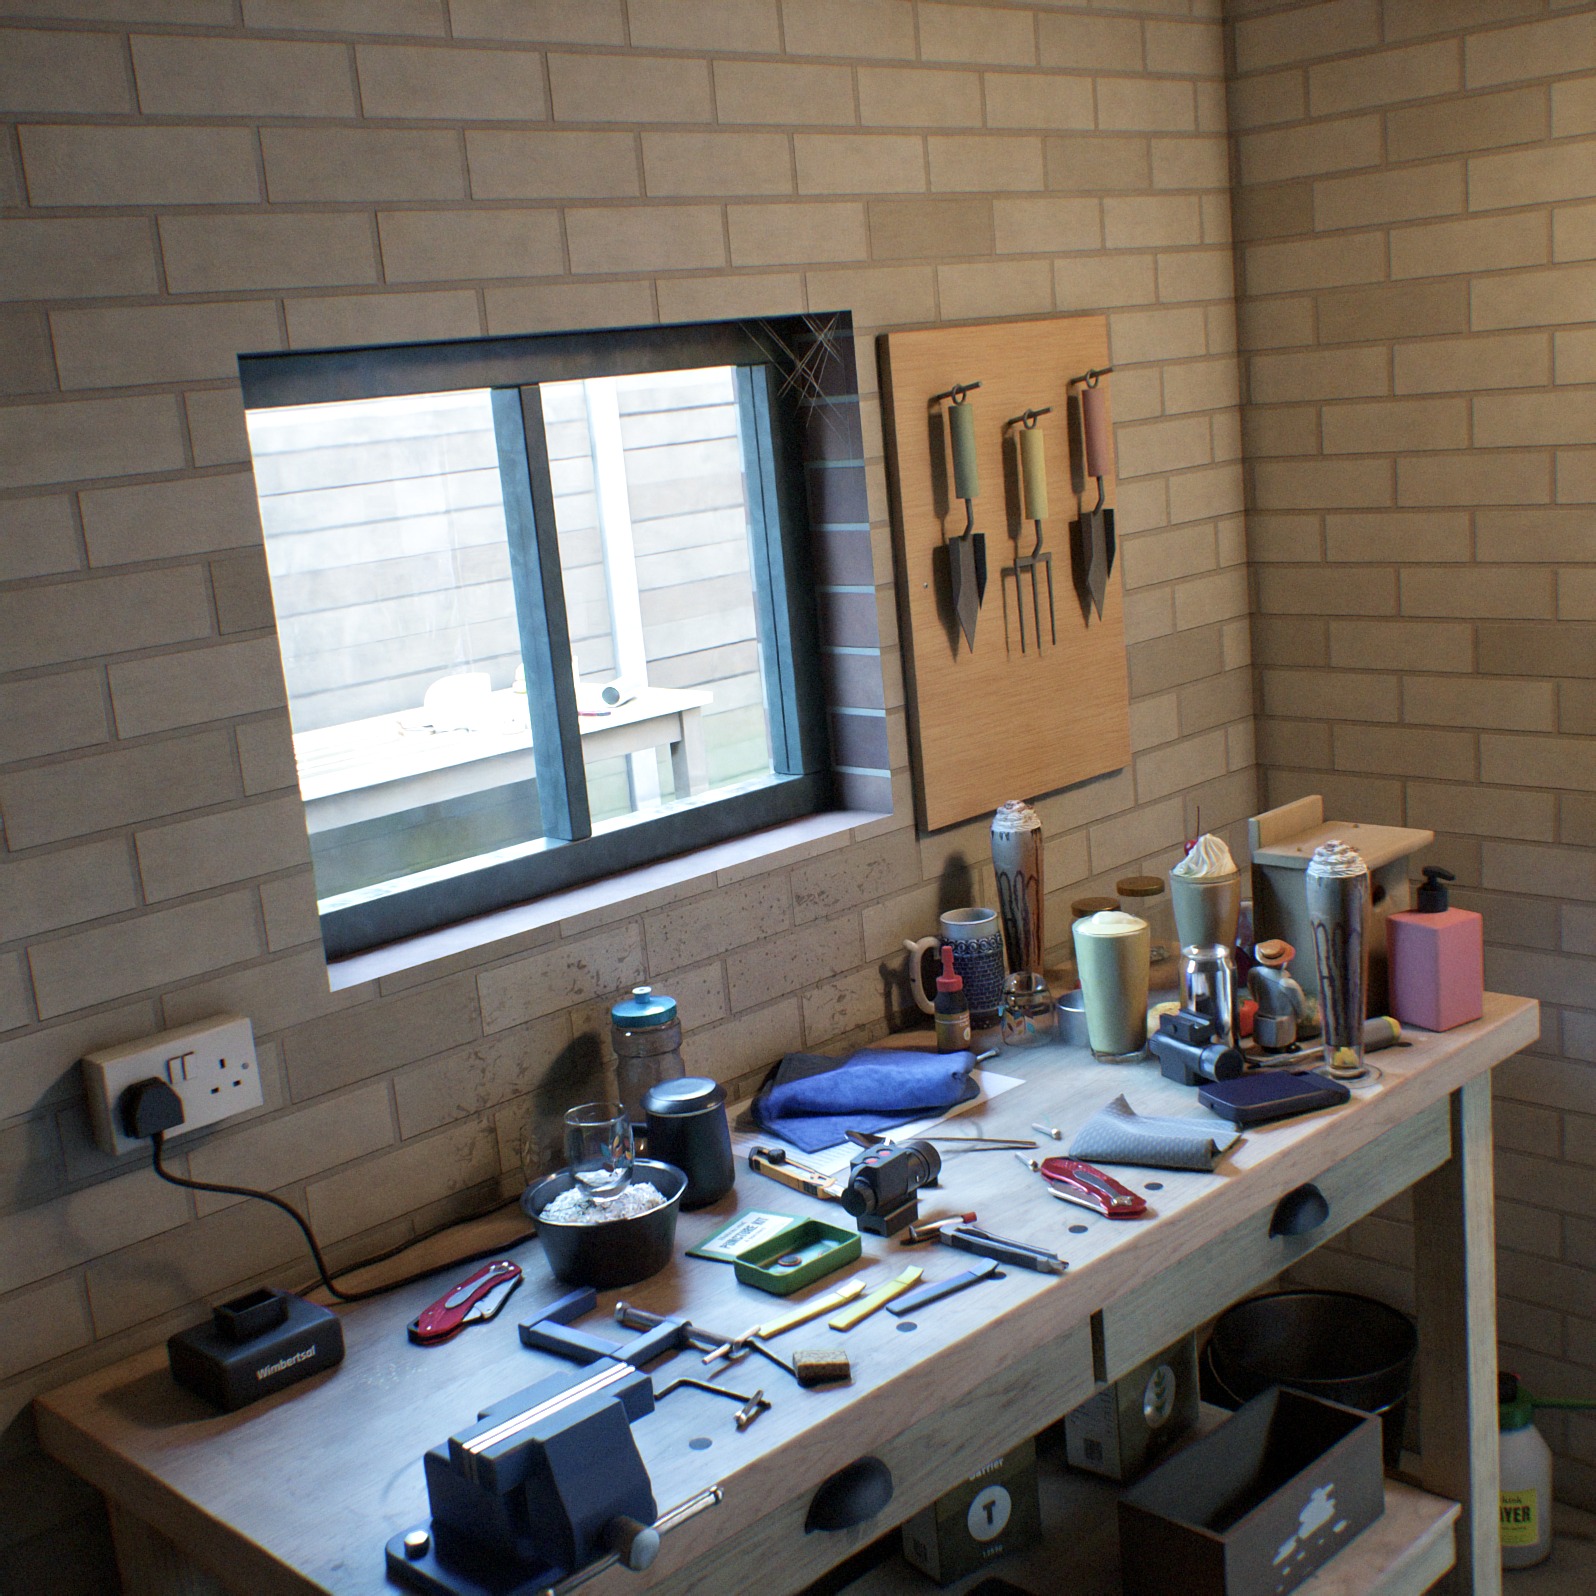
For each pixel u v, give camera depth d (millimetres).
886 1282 1853
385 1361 1792
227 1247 1915
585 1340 1760
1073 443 2656
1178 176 2792
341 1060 1984
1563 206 2549
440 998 2058
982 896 2637
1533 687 2714
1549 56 2522
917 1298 1805
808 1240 1948
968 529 2476
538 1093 2157
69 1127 1795
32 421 1716
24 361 1706
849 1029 2484
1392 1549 2460
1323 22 2723
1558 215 2556
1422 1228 2499
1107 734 2762
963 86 2476
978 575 2513
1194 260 2834
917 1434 1789
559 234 2077
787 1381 1689
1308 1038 2377
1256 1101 2131
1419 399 2741
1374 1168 2310
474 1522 1458
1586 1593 2741
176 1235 1876
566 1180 1992
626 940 2223
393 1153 2035
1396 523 2804
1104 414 2621
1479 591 2739
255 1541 1525
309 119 1870
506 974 2114
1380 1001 2439
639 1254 1889
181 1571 1790
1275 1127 2124
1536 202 2572
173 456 1807
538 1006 2147
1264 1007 2313
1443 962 2338
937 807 2533
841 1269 1888
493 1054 2111
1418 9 2627
